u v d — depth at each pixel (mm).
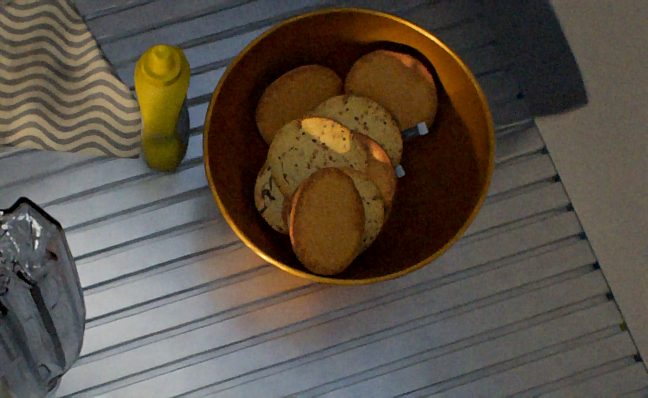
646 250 835
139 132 961
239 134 912
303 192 791
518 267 923
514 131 977
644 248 837
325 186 807
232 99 875
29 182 960
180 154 923
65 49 982
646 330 875
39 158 955
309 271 866
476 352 900
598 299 927
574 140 900
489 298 927
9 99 957
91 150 956
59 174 963
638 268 857
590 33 820
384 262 875
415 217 905
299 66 909
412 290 929
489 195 945
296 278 920
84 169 951
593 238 920
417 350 900
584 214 923
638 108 784
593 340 915
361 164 836
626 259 872
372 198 841
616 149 834
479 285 918
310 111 891
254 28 1010
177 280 919
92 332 904
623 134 817
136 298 914
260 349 900
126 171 951
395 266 847
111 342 902
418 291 929
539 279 921
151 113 820
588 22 818
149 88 808
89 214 938
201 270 922
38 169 951
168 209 940
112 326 906
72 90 970
